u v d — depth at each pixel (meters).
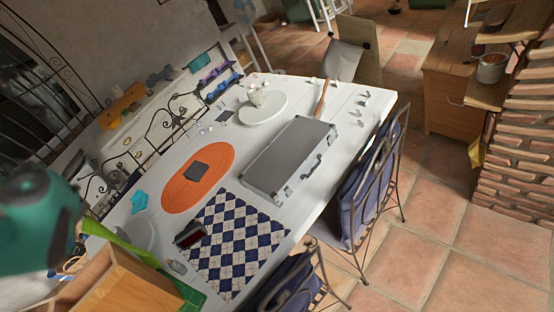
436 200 1.463
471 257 1.136
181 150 1.490
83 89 2.043
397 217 1.517
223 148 1.315
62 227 0.353
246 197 1.051
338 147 1.044
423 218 1.430
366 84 1.762
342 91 1.288
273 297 0.696
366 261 1.415
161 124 2.182
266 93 1.425
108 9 1.958
